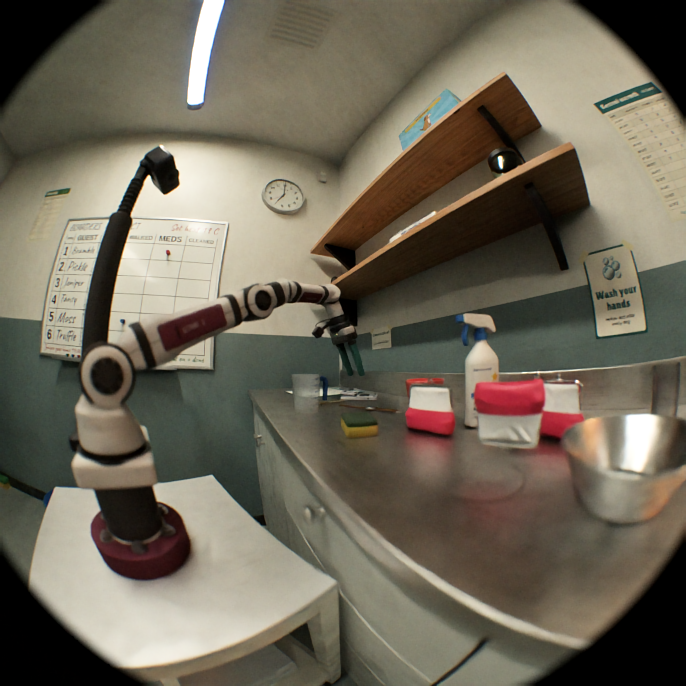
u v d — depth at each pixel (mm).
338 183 1614
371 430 418
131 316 867
